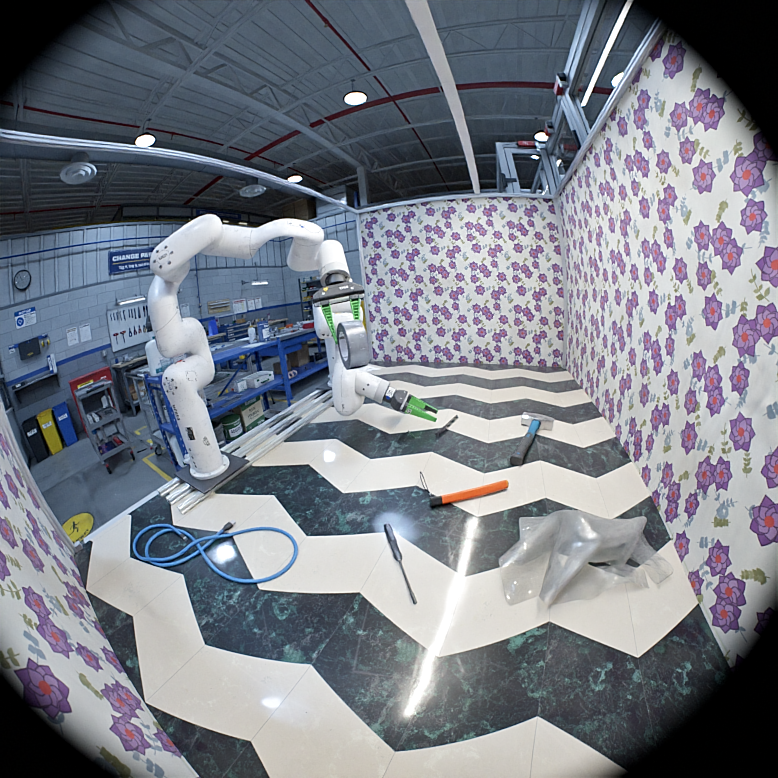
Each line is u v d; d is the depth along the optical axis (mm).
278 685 188
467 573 366
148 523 476
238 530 499
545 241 1184
